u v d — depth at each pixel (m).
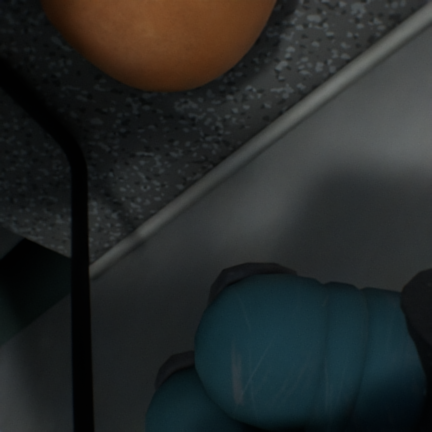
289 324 0.064
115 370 0.351
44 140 0.333
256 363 0.064
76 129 0.328
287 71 0.301
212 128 0.326
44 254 0.495
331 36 0.287
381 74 0.286
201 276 0.326
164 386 0.082
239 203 0.326
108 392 0.347
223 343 0.066
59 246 0.393
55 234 0.385
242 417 0.067
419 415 0.065
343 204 0.273
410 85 0.270
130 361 0.343
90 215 0.373
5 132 0.330
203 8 0.202
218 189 0.344
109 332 0.370
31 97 0.308
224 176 0.341
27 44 0.292
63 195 0.362
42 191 0.360
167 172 0.348
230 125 0.324
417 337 0.064
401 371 0.064
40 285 0.479
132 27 0.202
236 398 0.066
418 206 0.243
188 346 0.312
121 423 0.328
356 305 0.066
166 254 0.357
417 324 0.065
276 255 0.292
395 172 0.258
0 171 0.349
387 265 0.244
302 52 0.293
